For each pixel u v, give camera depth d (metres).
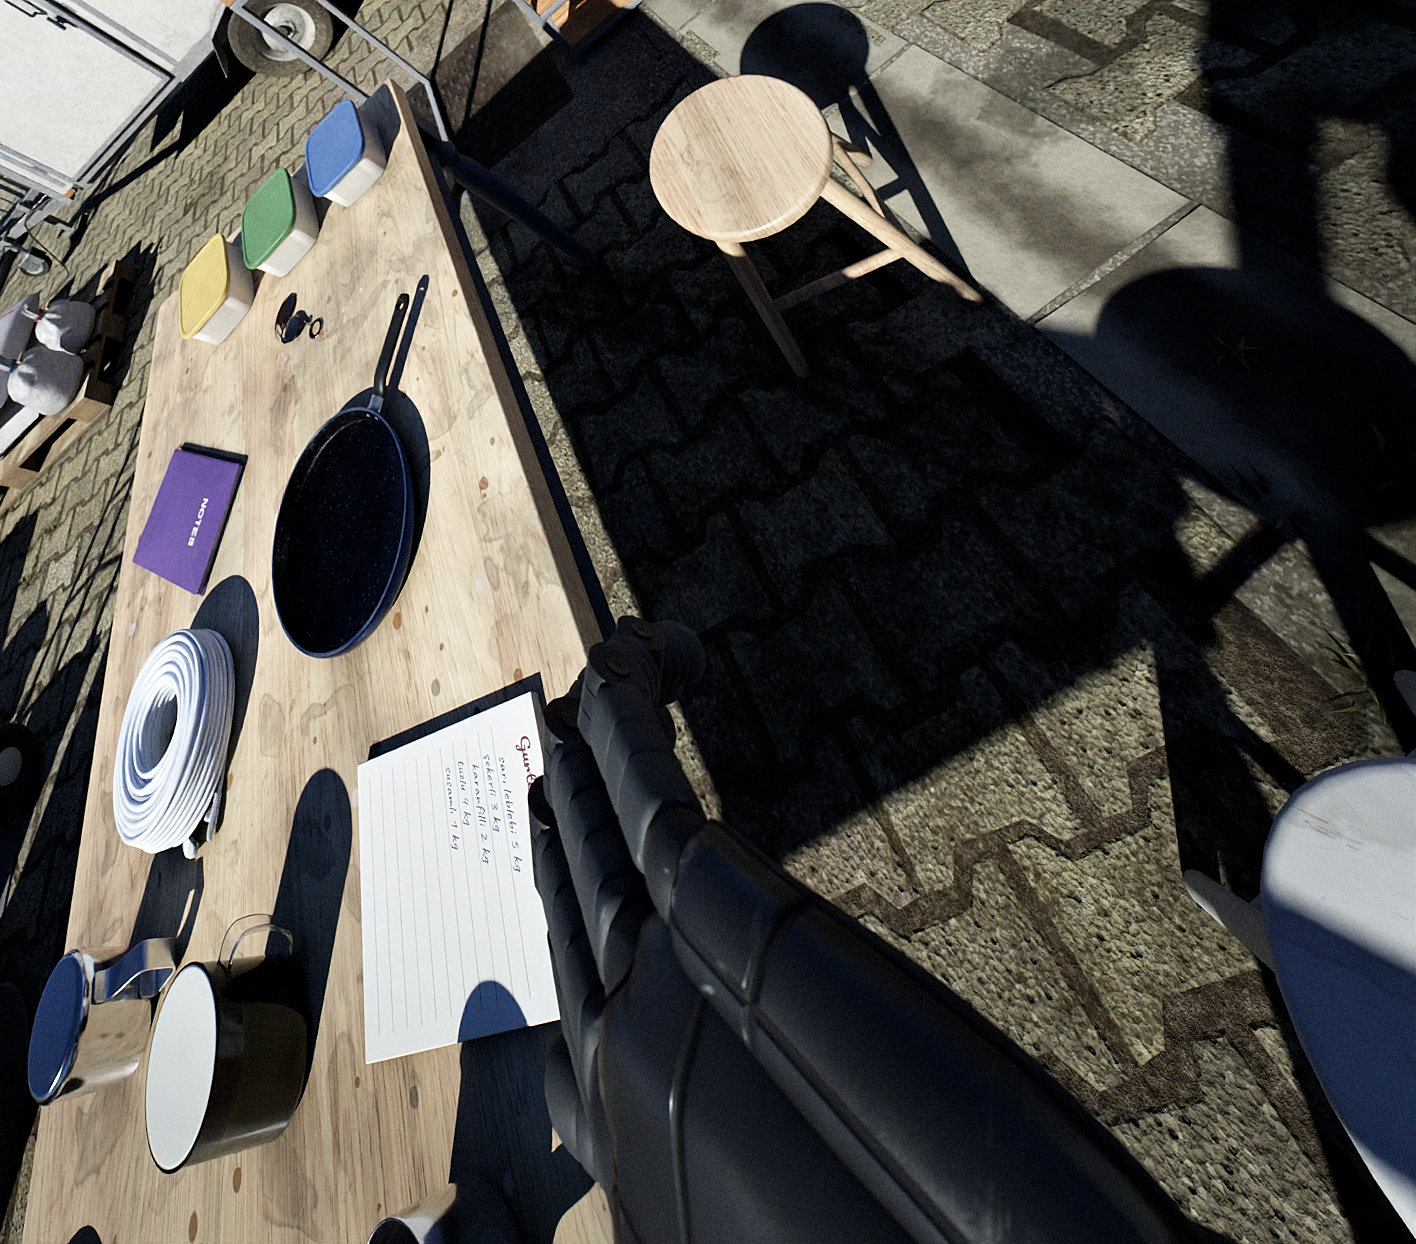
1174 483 0.868
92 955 0.630
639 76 1.918
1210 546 0.820
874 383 1.143
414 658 0.646
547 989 0.447
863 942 0.101
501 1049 0.455
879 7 1.527
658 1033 0.107
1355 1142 0.407
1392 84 0.931
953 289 1.084
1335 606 0.746
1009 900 0.779
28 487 3.101
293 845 0.625
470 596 0.643
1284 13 1.047
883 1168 0.086
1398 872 0.440
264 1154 0.511
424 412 0.806
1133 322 0.975
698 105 1.173
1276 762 0.717
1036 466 0.959
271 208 1.227
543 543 0.624
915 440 1.064
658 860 0.117
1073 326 1.015
